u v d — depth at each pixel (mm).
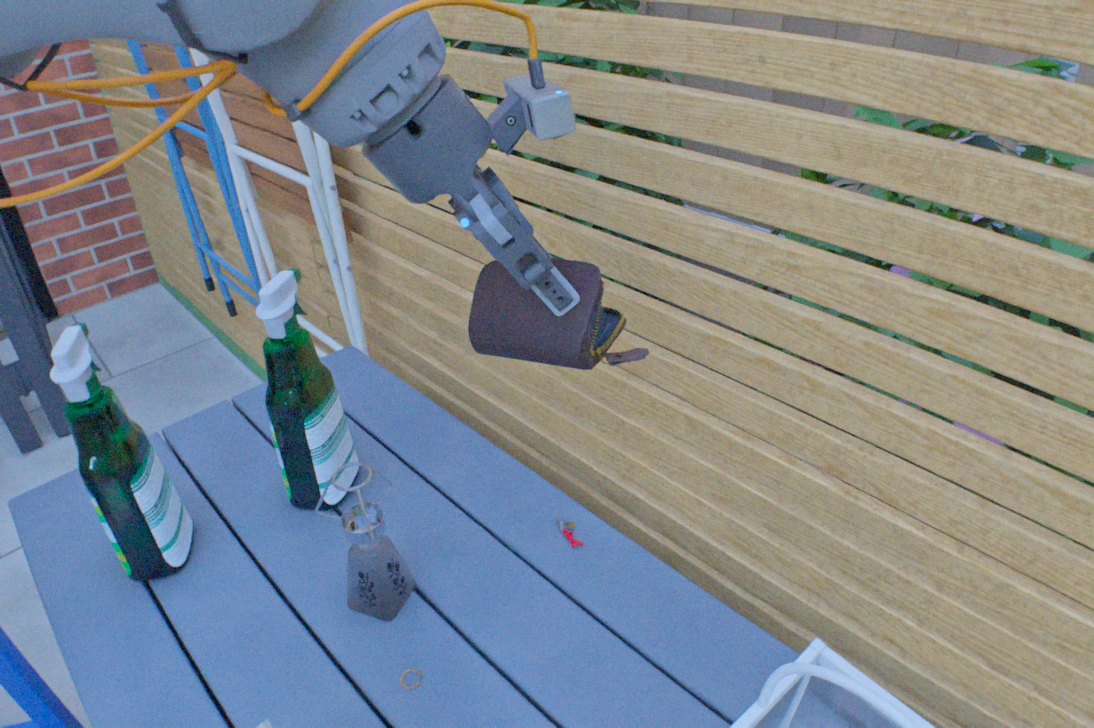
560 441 977
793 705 456
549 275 449
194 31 283
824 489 661
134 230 2383
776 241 593
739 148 575
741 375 678
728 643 651
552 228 790
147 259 2461
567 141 716
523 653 640
